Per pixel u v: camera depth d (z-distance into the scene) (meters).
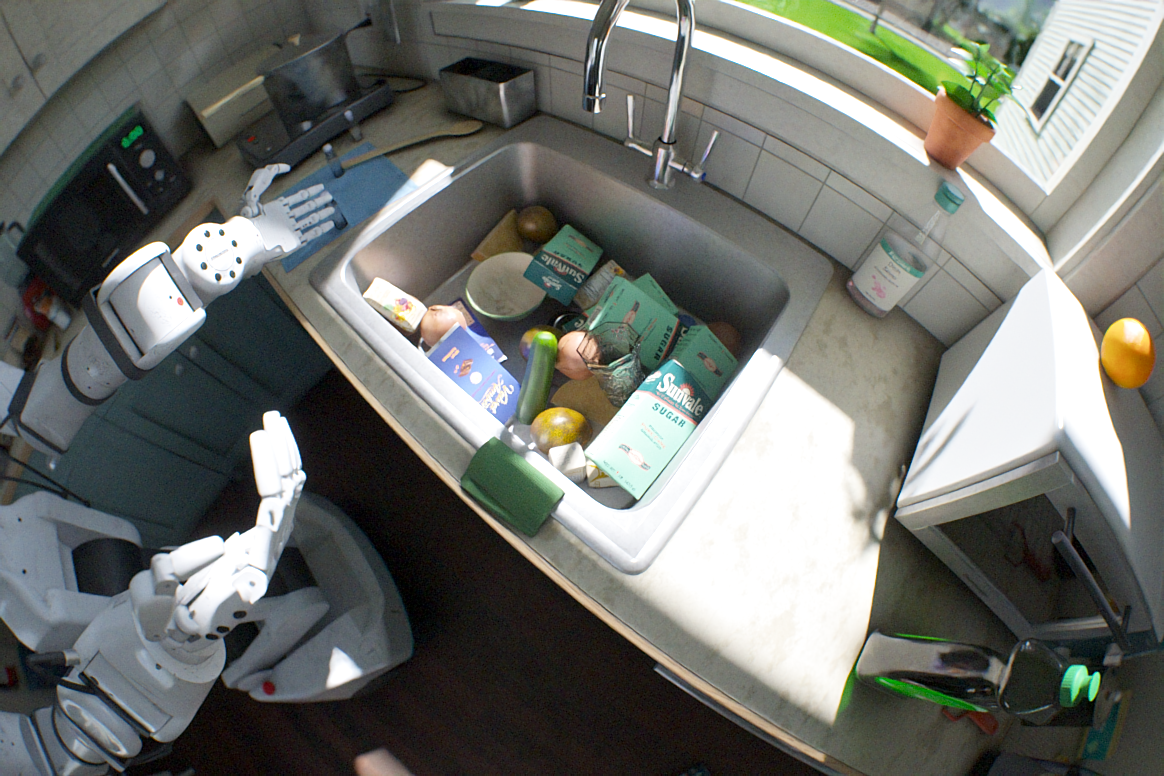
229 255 0.304
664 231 0.631
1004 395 0.271
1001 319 0.331
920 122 0.375
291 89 0.581
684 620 0.356
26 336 0.478
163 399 0.828
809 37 0.394
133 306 0.213
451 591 1.165
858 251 0.518
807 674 0.324
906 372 0.475
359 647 0.762
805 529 0.391
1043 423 0.197
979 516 0.280
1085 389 0.188
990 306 0.392
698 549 0.386
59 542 0.232
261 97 0.797
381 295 0.580
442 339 0.589
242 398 1.107
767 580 0.370
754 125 0.489
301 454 1.339
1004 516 0.343
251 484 1.279
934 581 0.353
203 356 0.897
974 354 0.368
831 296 0.525
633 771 0.921
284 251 0.417
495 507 0.397
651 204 0.606
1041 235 0.312
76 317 0.541
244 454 1.293
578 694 1.037
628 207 0.643
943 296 0.450
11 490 0.345
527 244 0.804
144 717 0.109
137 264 0.204
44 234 0.350
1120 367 0.167
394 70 0.877
